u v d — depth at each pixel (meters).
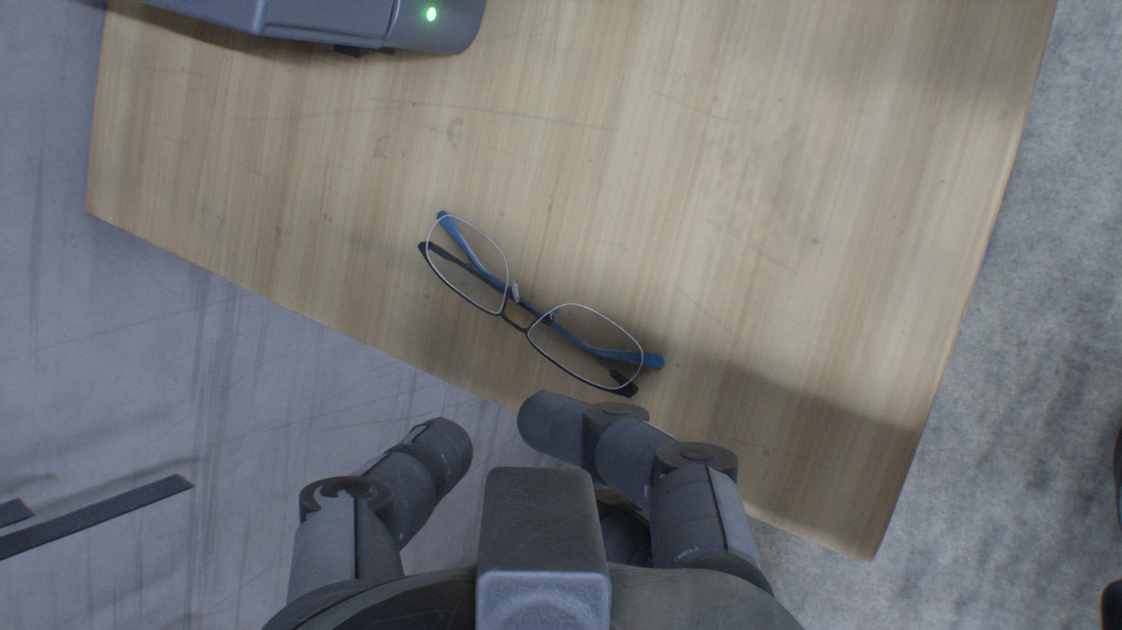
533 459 1.447
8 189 0.549
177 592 0.815
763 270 0.387
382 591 0.122
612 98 0.407
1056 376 1.163
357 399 0.981
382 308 0.486
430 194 0.460
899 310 0.363
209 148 0.532
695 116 0.390
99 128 0.582
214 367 0.775
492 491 0.116
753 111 0.378
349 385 0.960
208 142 0.531
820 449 0.387
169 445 0.754
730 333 0.398
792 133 0.372
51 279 0.601
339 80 0.477
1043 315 1.161
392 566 0.166
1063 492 1.178
